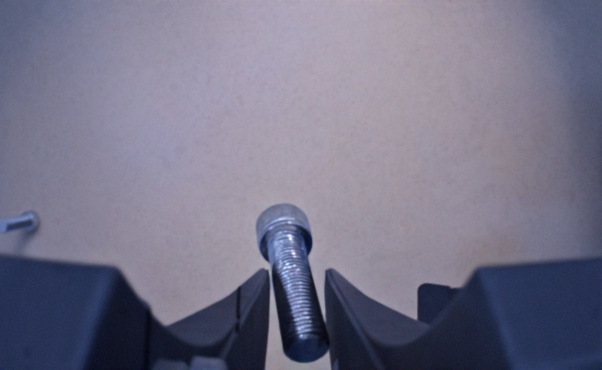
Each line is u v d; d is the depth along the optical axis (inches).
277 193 15.90
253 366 3.92
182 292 15.74
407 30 16.08
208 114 15.66
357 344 3.14
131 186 15.53
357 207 16.10
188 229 15.71
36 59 15.10
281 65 15.80
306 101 15.89
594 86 16.69
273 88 15.80
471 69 16.28
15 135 15.11
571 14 16.55
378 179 16.13
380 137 16.10
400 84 16.11
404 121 16.15
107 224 15.49
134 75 15.43
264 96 15.79
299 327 4.52
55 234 15.34
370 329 3.07
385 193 16.16
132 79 15.43
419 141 16.20
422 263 16.32
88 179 15.40
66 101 15.26
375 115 16.07
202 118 15.65
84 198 15.40
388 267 16.23
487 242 16.48
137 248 15.59
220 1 15.59
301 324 4.57
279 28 15.76
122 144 15.47
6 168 15.10
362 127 16.05
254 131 15.79
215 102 15.67
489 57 16.32
